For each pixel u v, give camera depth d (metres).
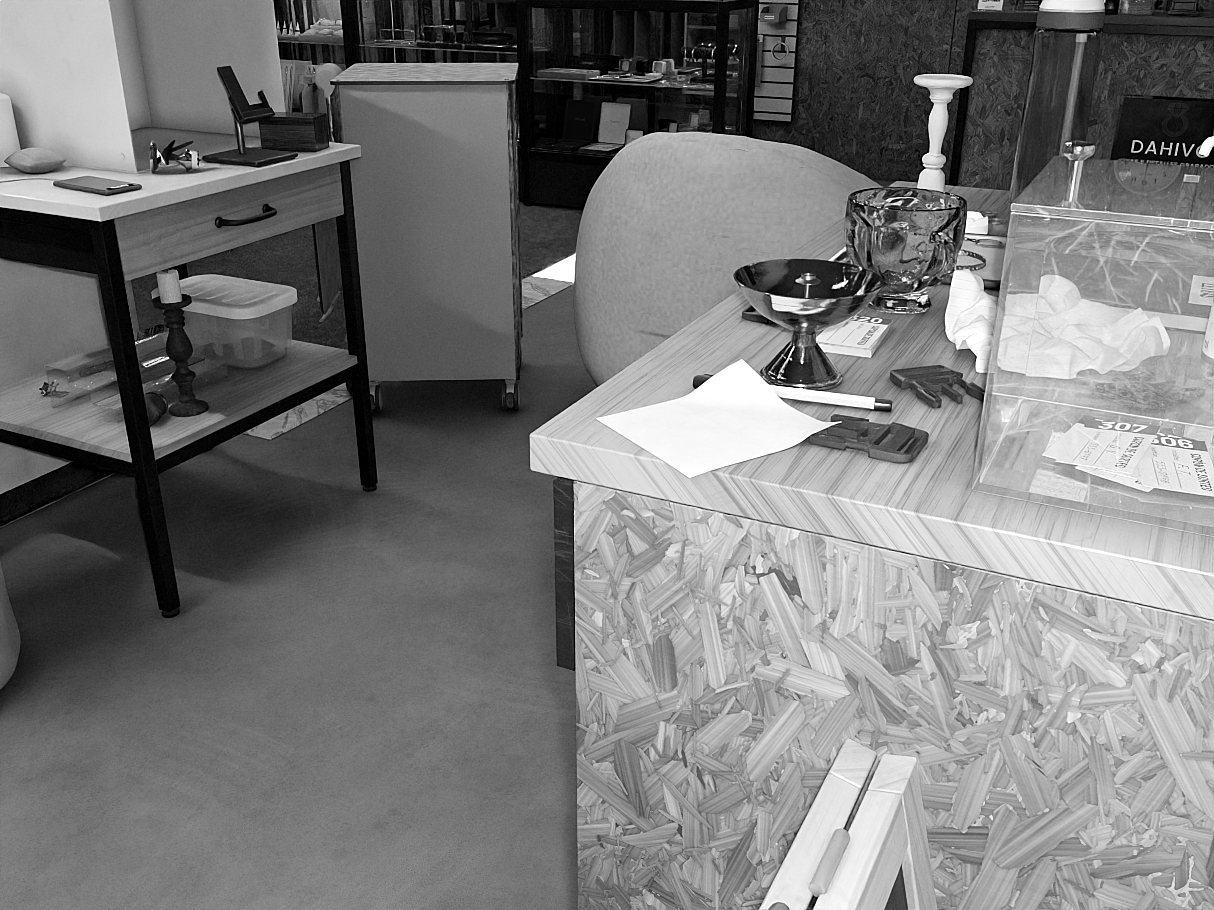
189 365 2.577
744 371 0.858
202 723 1.964
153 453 2.144
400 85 2.882
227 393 2.421
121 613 2.280
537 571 2.432
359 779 1.835
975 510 0.689
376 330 3.136
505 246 3.058
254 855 1.683
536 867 1.662
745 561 0.753
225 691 2.046
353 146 2.456
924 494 0.709
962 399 0.853
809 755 0.787
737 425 0.806
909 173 6.201
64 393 2.414
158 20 2.546
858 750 0.673
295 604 2.311
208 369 2.553
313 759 1.879
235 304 2.498
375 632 2.220
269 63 2.454
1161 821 0.688
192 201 2.117
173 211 2.082
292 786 1.819
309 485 2.808
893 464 0.749
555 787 1.818
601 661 0.840
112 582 2.389
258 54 2.459
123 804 1.781
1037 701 0.696
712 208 2.756
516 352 3.174
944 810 0.754
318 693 2.042
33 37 2.161
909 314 1.043
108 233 1.964
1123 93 4.147
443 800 1.790
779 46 6.224
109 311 2.015
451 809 1.772
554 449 0.789
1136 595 0.645
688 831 0.863
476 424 3.158
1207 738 0.656
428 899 1.607
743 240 2.746
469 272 3.082
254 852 1.689
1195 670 0.645
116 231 1.981
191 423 2.273
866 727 0.758
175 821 1.747
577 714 0.870
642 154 2.855
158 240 2.064
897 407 0.839
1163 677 0.655
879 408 0.829
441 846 1.700
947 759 0.739
